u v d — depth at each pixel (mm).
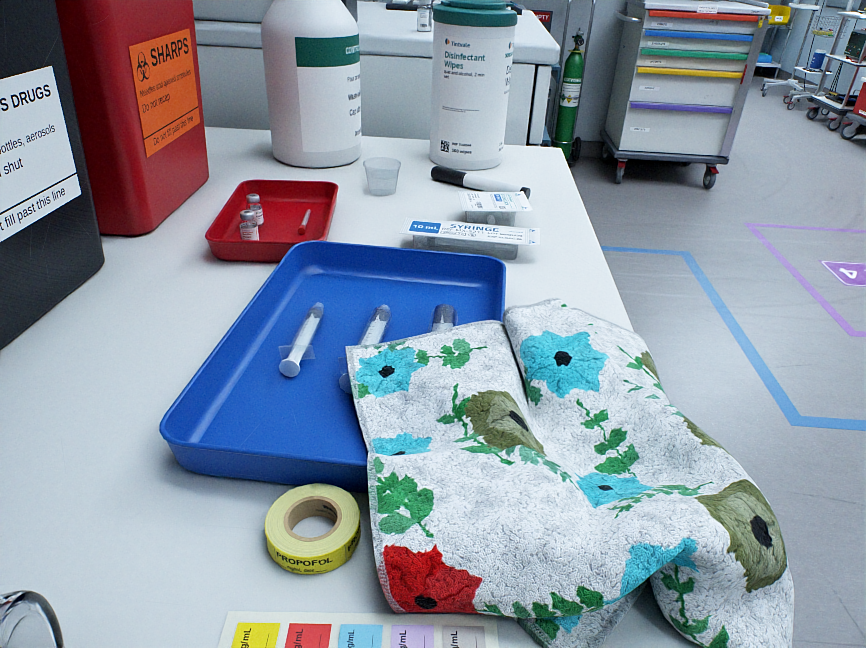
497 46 773
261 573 301
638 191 3572
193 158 711
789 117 5430
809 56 5993
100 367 436
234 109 1028
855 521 1530
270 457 331
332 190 712
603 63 3828
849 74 5834
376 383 400
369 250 558
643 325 2290
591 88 3908
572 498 304
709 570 266
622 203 3390
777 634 278
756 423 1836
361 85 997
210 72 1000
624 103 3507
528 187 801
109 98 544
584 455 365
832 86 6095
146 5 573
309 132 799
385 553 279
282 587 295
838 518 1536
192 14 672
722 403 1911
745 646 269
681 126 3485
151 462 360
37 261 470
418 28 1005
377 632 276
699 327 2295
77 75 532
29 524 320
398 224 678
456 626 280
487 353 410
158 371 435
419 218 696
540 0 3667
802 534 1488
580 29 3736
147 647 268
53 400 403
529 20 1241
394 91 998
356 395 391
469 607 275
